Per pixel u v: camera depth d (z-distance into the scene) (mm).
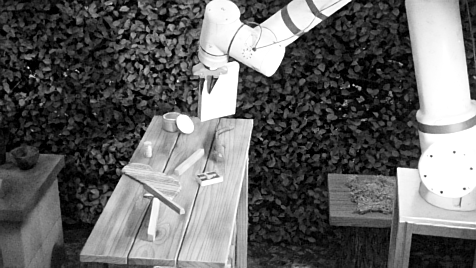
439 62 1760
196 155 2221
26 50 3193
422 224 2006
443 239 3306
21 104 3246
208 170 2167
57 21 3363
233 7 2004
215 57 2072
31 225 2850
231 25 1983
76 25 3412
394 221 2329
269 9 3190
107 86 3281
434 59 1762
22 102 3245
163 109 3210
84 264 3255
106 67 3234
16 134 3406
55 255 3153
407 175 2244
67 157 3424
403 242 2045
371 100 3302
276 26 2078
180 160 2232
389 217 2751
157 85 3196
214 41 2020
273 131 3375
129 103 3207
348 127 3416
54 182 3104
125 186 2069
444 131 1802
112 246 1771
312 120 3451
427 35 1748
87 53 3123
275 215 3516
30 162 2951
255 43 1980
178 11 3145
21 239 2760
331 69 3072
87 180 3624
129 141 3330
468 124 1799
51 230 3090
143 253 1742
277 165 3273
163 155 2266
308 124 3637
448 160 1815
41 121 3314
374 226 2762
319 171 3267
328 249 3365
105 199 3440
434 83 1784
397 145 3156
